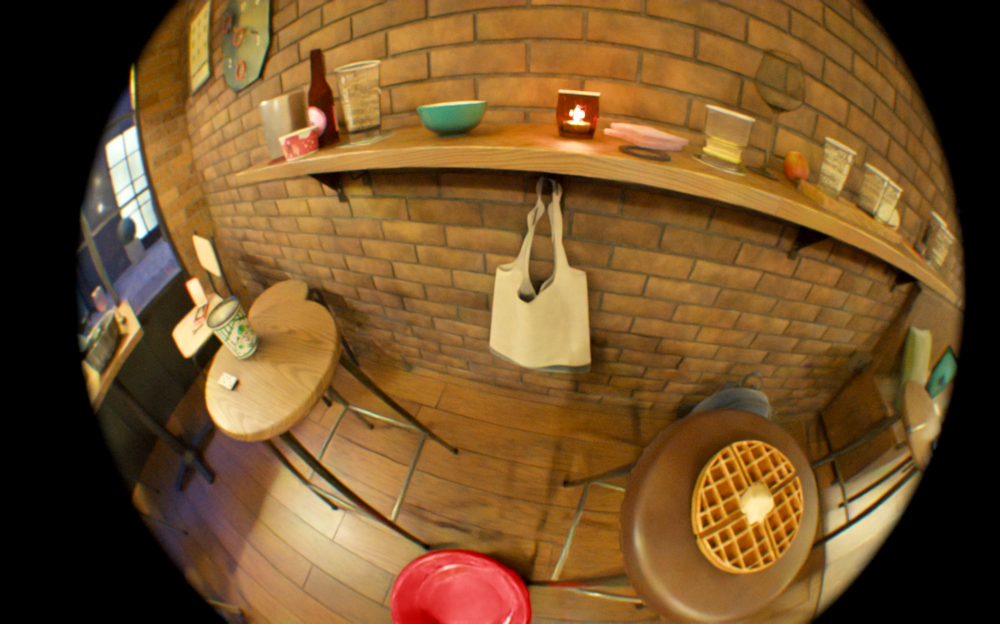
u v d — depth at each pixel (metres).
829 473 0.631
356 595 0.467
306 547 0.556
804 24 0.222
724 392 0.751
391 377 1.217
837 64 0.235
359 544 0.628
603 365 0.969
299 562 0.496
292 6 0.389
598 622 0.453
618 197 0.614
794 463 0.231
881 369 0.541
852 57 0.193
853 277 0.507
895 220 0.278
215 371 0.324
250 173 0.446
